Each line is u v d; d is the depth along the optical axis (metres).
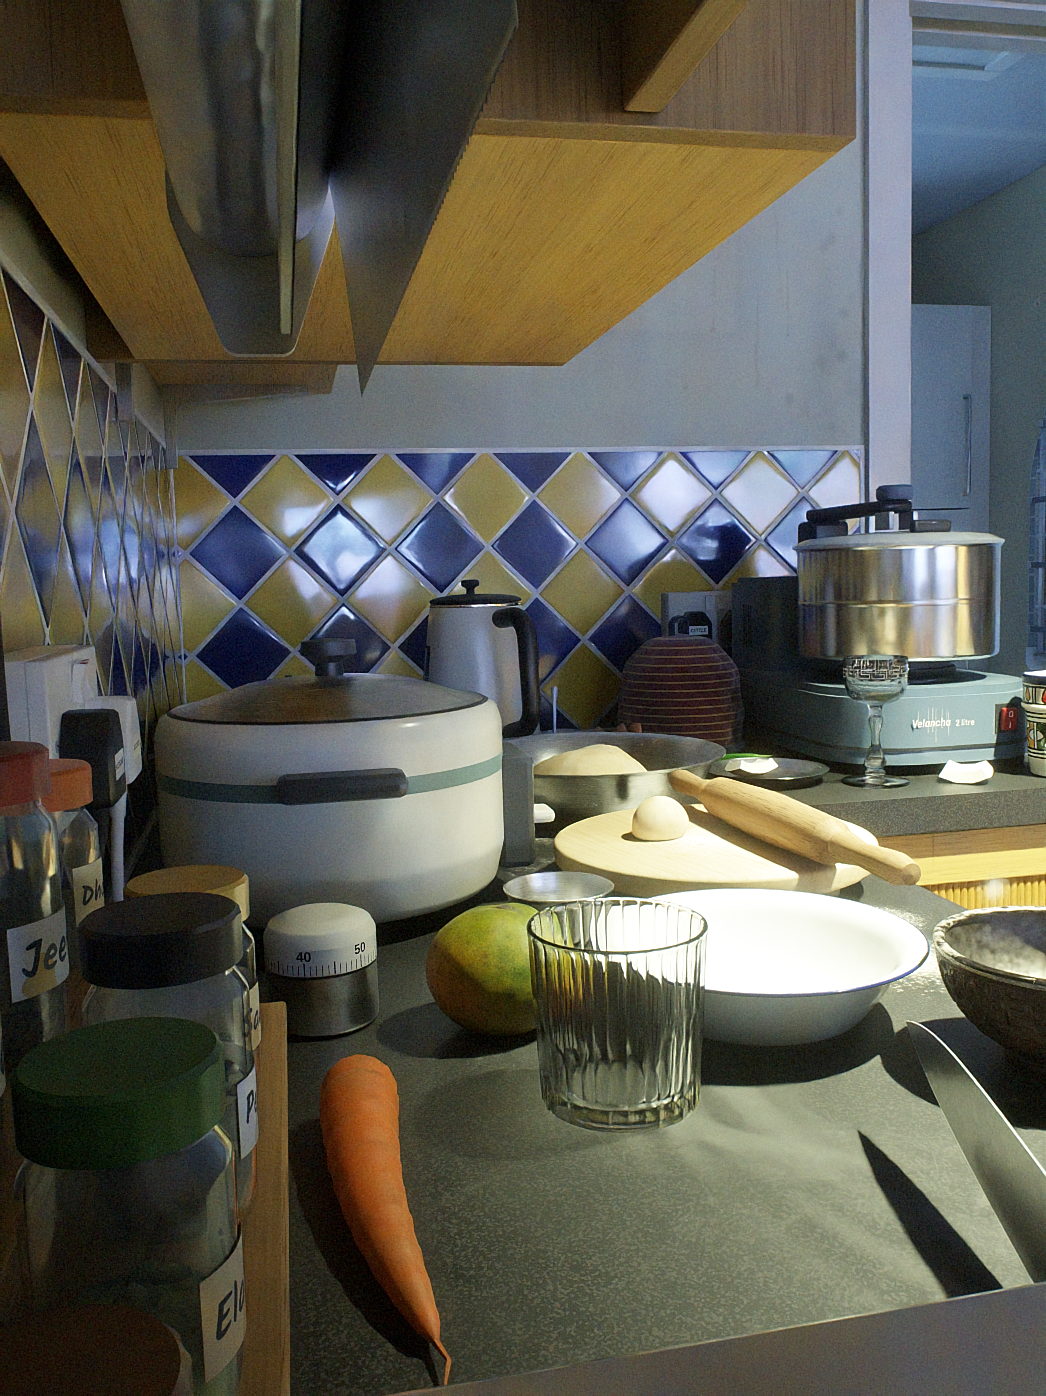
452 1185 0.461
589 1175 0.466
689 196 0.590
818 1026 0.569
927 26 1.872
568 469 1.715
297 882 0.737
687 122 0.500
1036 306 3.546
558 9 0.484
